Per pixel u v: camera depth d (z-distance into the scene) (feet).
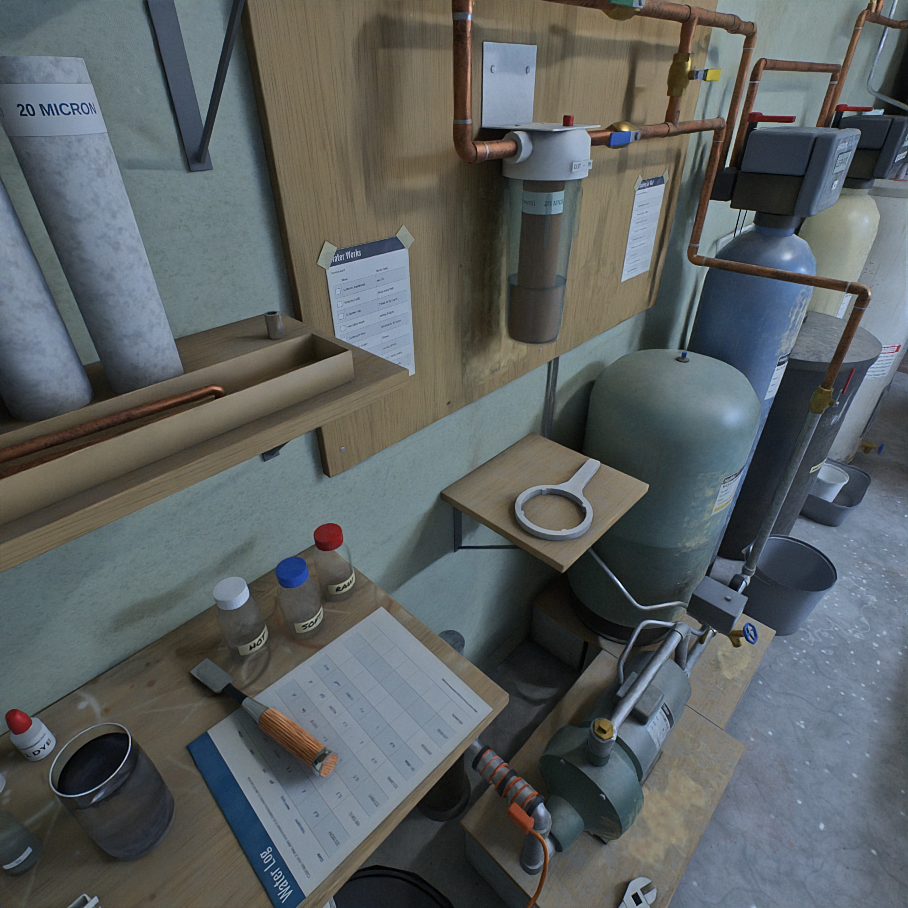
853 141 3.937
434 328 2.840
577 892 3.487
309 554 2.810
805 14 4.929
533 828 2.849
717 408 3.645
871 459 8.561
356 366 1.741
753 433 3.808
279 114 1.861
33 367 1.399
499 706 2.121
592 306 3.992
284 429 1.457
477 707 2.107
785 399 5.476
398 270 2.507
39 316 1.374
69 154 1.251
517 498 3.418
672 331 5.540
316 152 2.009
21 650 1.976
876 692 5.281
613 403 3.921
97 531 2.012
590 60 2.930
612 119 3.283
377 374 1.691
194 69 1.682
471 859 4.060
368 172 2.200
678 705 3.939
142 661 2.291
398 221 2.404
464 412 3.426
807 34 5.142
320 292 2.251
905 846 4.213
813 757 4.775
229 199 1.904
